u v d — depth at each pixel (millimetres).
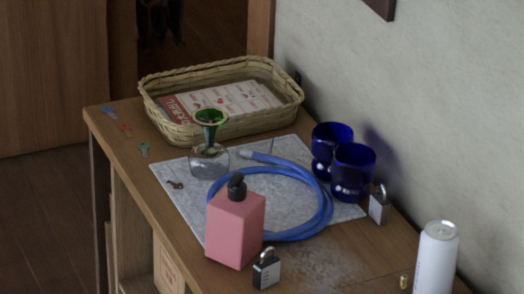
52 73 3980
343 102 2523
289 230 2242
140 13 4420
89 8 3910
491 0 1951
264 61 2724
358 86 2445
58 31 3908
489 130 2035
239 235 2134
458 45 2069
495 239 2089
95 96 4096
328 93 2581
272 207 2345
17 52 3887
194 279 2163
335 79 2535
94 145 2682
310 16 2584
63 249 3688
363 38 2382
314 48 2598
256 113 2526
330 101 2580
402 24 2230
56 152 4130
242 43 4824
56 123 4089
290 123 2599
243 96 2661
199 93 2666
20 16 3824
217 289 2142
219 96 2658
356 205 2360
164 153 2499
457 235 2031
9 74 3917
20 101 3986
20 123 4031
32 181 3982
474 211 2133
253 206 2136
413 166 2303
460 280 2184
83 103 4091
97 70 4045
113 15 4017
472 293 2155
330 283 2163
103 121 2595
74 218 3821
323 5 2515
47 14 3859
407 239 2281
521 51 1904
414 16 2184
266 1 2741
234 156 2490
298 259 2220
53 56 3948
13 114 4002
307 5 2586
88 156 4116
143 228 2718
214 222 2151
